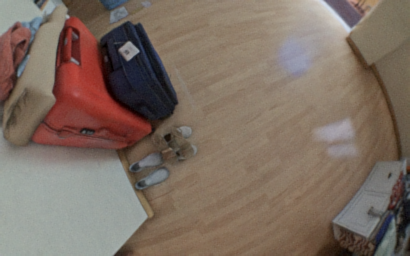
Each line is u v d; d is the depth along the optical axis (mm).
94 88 383
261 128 996
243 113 1014
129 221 634
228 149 976
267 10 1200
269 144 977
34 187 240
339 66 1095
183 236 878
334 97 1036
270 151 969
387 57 732
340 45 1152
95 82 401
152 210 904
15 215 113
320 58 1103
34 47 165
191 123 1006
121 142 720
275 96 1034
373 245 286
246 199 919
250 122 1003
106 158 747
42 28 183
